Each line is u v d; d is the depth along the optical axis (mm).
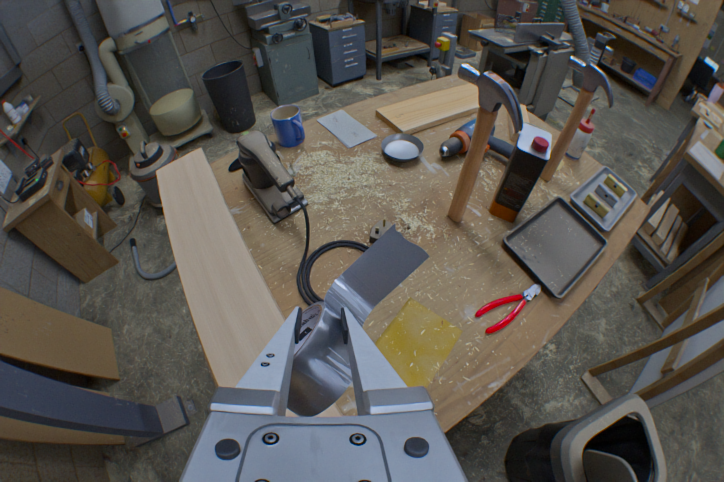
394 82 2721
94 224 1617
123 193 2088
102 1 1162
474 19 2952
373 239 593
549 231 597
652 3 2017
